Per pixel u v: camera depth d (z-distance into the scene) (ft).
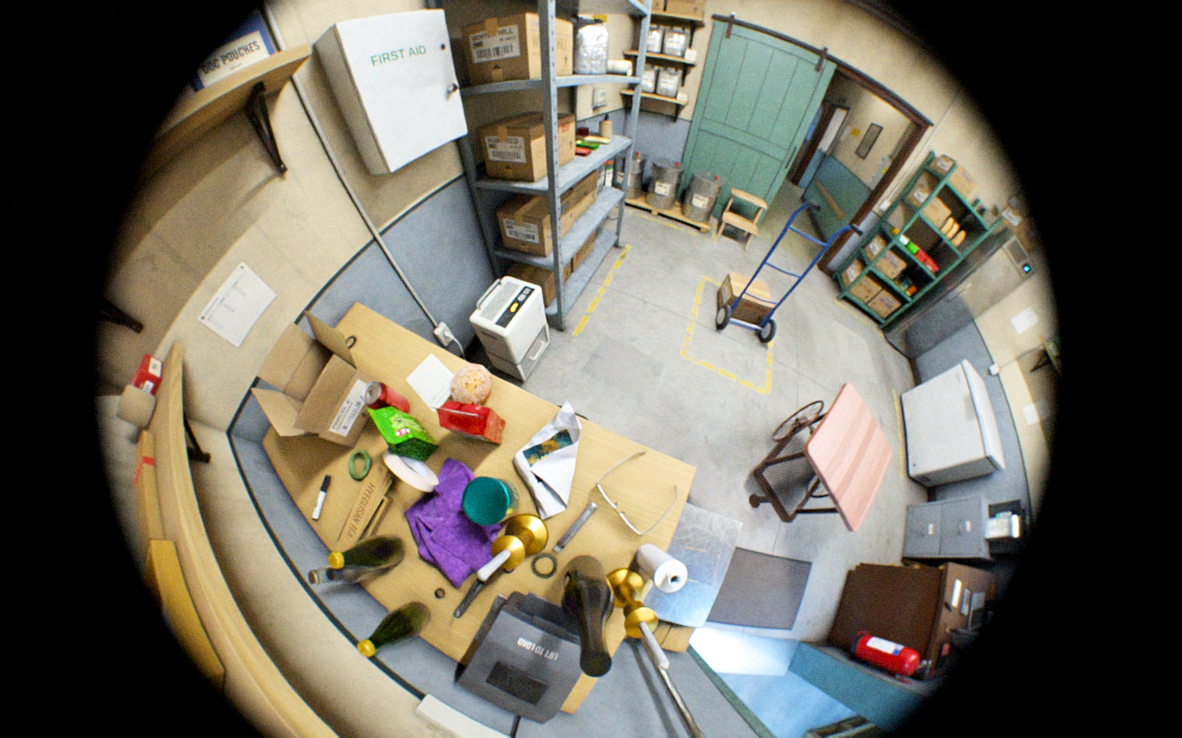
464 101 2.174
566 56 1.902
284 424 1.097
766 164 5.635
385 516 1.432
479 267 4.401
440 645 1.028
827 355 5.529
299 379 1.576
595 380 5.123
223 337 1.015
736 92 4.224
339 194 1.618
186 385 0.711
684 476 1.633
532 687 0.690
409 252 2.857
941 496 2.718
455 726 0.477
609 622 1.182
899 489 3.556
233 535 0.583
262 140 0.660
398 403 1.645
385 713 0.380
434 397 1.875
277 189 1.027
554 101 1.814
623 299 6.107
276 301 1.463
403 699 0.515
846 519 2.091
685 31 3.082
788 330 5.865
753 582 3.215
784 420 4.698
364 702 0.373
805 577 3.078
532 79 1.697
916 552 2.305
